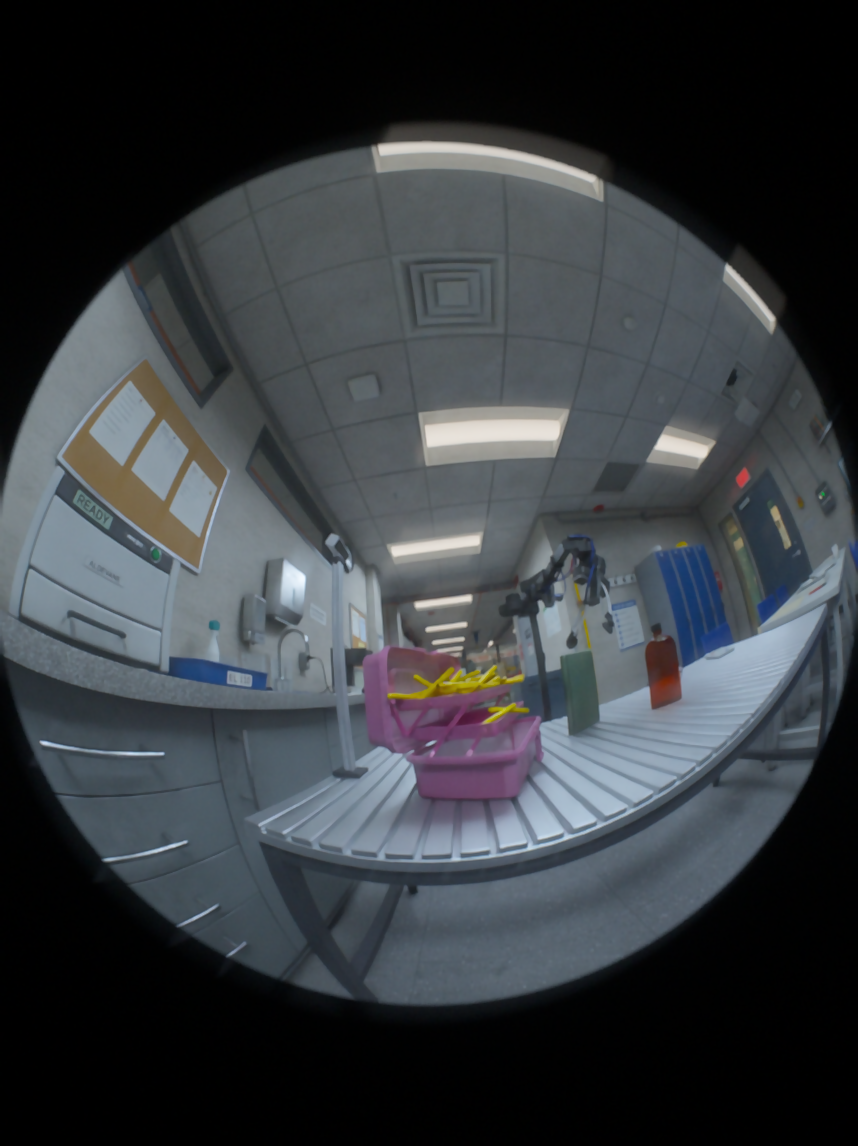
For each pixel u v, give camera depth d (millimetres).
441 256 693
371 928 212
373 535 3268
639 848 396
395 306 996
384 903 331
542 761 412
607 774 253
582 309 905
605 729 481
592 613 2660
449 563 4195
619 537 2957
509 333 1183
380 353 1298
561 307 933
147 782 135
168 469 686
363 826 238
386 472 2344
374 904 423
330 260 627
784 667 139
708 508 2710
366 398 1579
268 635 1423
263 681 603
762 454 1207
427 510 2938
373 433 1921
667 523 2963
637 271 452
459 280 864
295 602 1587
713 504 2566
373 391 1535
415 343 1258
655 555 2353
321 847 173
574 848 151
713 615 1960
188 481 820
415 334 1201
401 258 695
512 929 233
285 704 534
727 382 964
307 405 1560
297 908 122
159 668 318
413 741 447
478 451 2261
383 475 2374
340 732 498
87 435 235
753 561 1813
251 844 253
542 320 1055
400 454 2166
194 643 824
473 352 1335
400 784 405
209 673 418
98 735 92
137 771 129
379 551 3636
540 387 1575
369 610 3703
